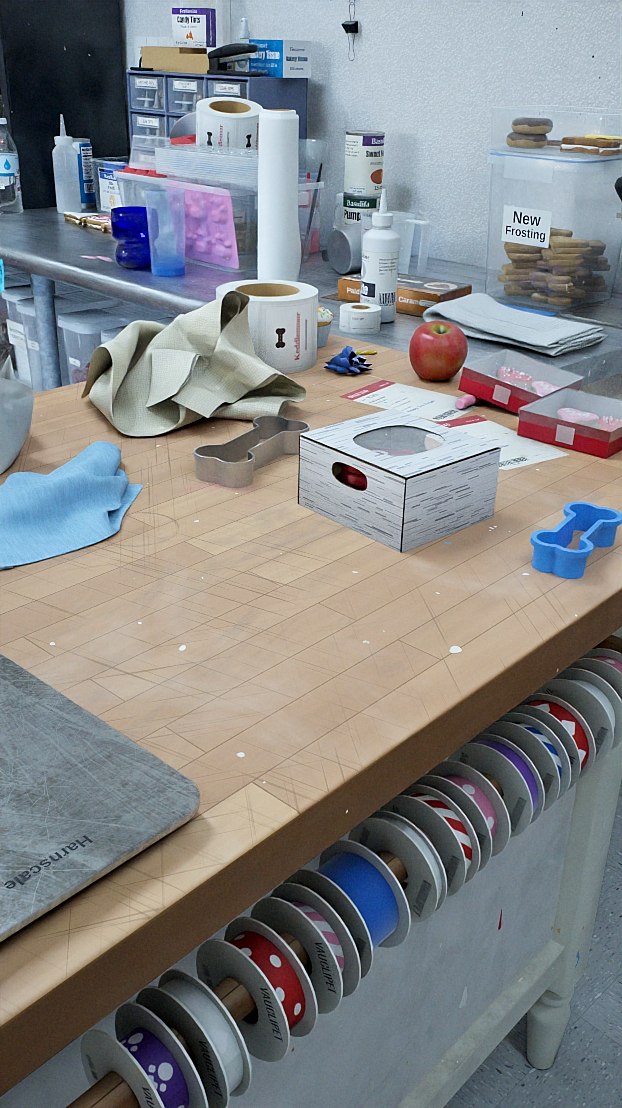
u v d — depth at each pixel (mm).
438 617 717
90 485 853
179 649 672
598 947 1642
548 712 861
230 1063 585
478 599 742
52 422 1068
